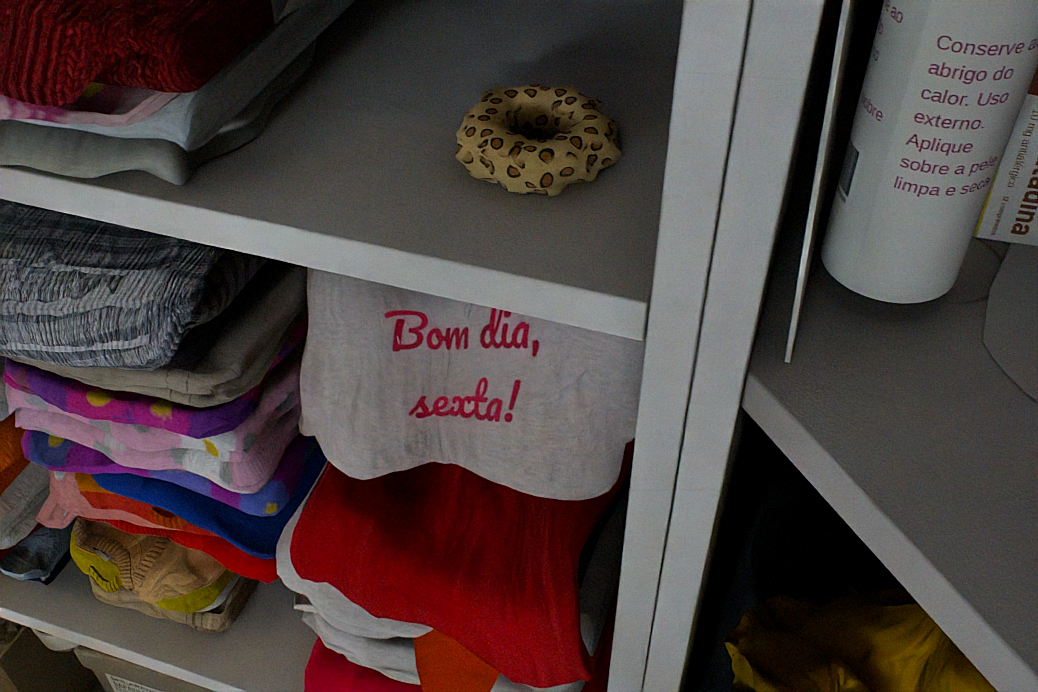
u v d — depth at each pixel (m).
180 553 0.667
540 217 0.374
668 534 0.414
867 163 0.327
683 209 0.305
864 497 0.303
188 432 0.545
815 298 0.370
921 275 0.342
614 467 0.466
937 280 0.346
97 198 0.395
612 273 0.349
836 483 0.314
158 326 0.459
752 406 0.346
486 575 0.492
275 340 0.557
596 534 0.532
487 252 0.358
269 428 0.583
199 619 0.708
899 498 0.301
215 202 0.382
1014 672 0.266
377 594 0.496
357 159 0.404
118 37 0.350
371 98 0.439
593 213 0.375
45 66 0.353
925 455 0.314
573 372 0.467
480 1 0.511
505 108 0.396
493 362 0.481
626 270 0.350
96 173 0.383
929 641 0.551
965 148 0.307
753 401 0.345
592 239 0.364
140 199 0.387
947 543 0.289
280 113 0.430
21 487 0.698
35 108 0.372
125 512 0.643
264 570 0.624
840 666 0.545
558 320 0.356
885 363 0.344
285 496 0.614
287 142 0.413
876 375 0.340
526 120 0.403
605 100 0.437
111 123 0.367
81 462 0.610
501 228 0.369
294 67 0.440
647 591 0.445
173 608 0.690
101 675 0.911
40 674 0.934
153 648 0.709
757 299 0.318
